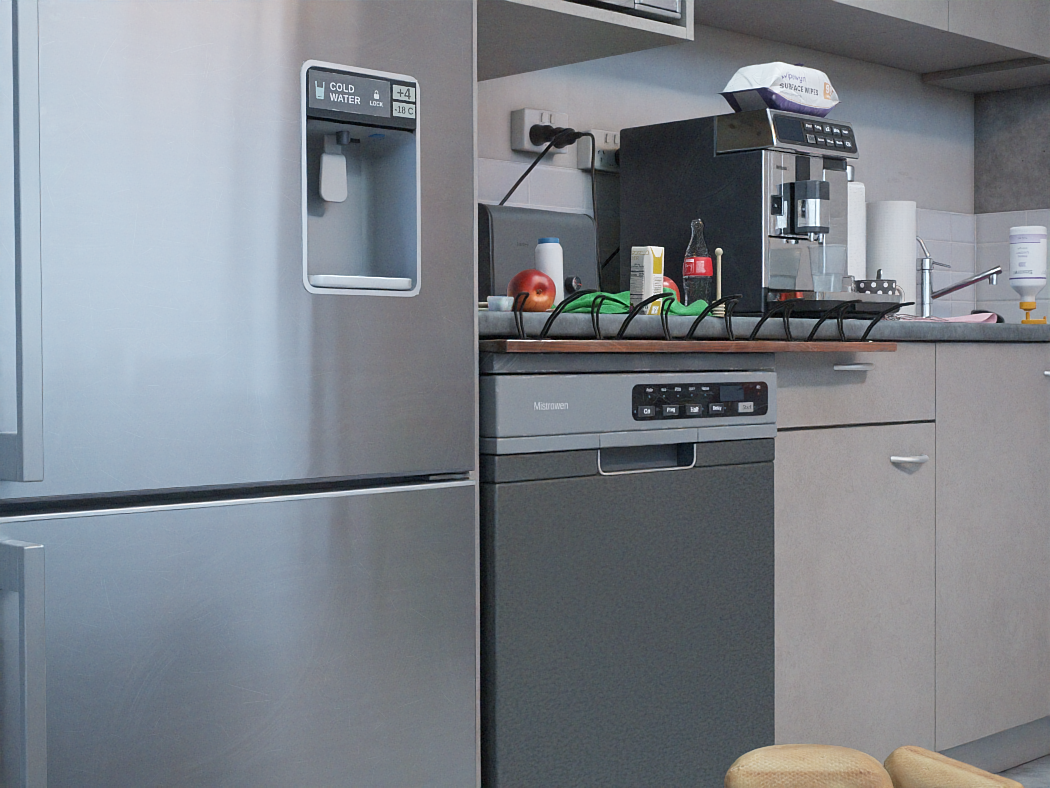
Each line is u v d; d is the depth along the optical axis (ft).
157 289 5.407
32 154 4.896
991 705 9.999
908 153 12.757
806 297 8.860
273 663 5.760
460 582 6.428
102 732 5.294
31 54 4.890
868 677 9.035
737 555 7.825
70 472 5.202
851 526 8.898
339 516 5.965
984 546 9.914
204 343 5.537
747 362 7.859
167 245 5.431
